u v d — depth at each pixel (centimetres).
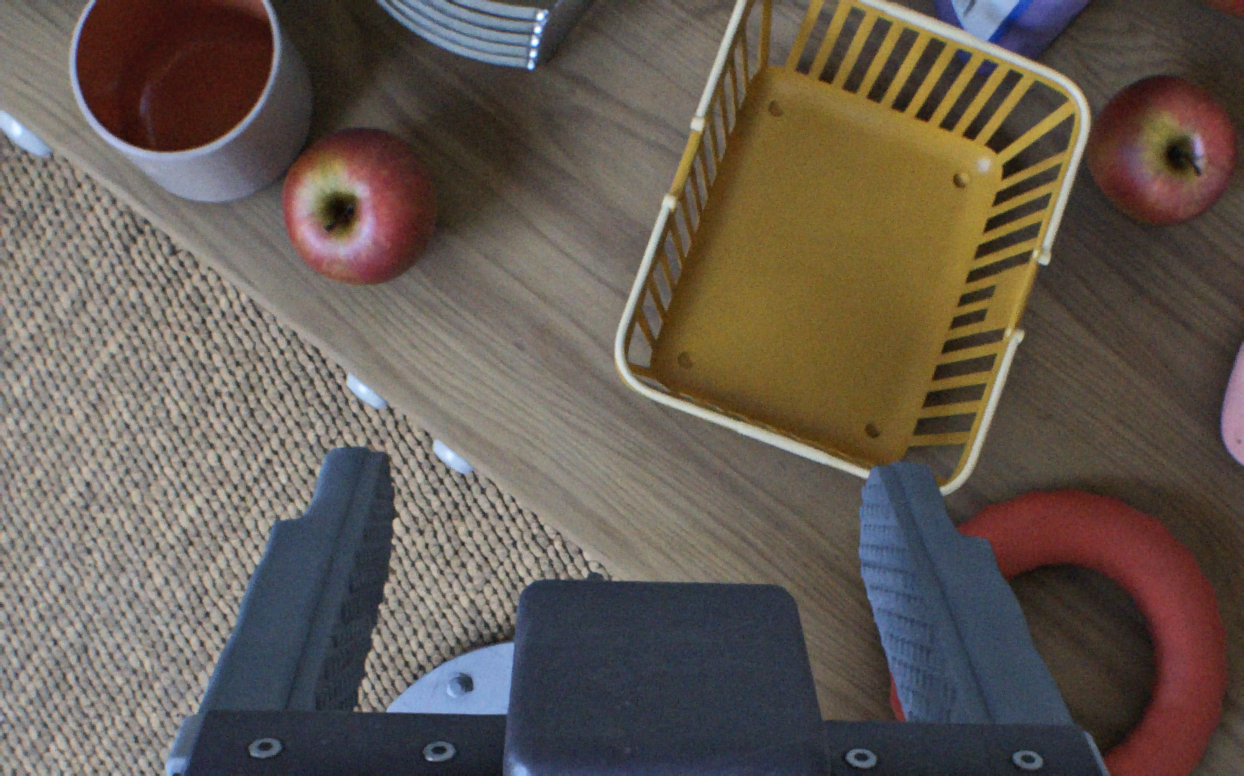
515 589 141.8
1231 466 64.0
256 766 17.3
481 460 61.8
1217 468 63.9
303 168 55.1
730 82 61.5
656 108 61.4
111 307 137.5
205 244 60.5
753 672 15.5
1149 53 62.6
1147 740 61.8
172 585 139.6
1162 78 57.6
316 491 26.2
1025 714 21.0
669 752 14.3
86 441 138.2
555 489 62.1
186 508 139.2
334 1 60.2
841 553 63.1
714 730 14.6
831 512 62.9
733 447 62.5
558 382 61.8
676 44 61.2
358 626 24.3
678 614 16.4
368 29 60.3
